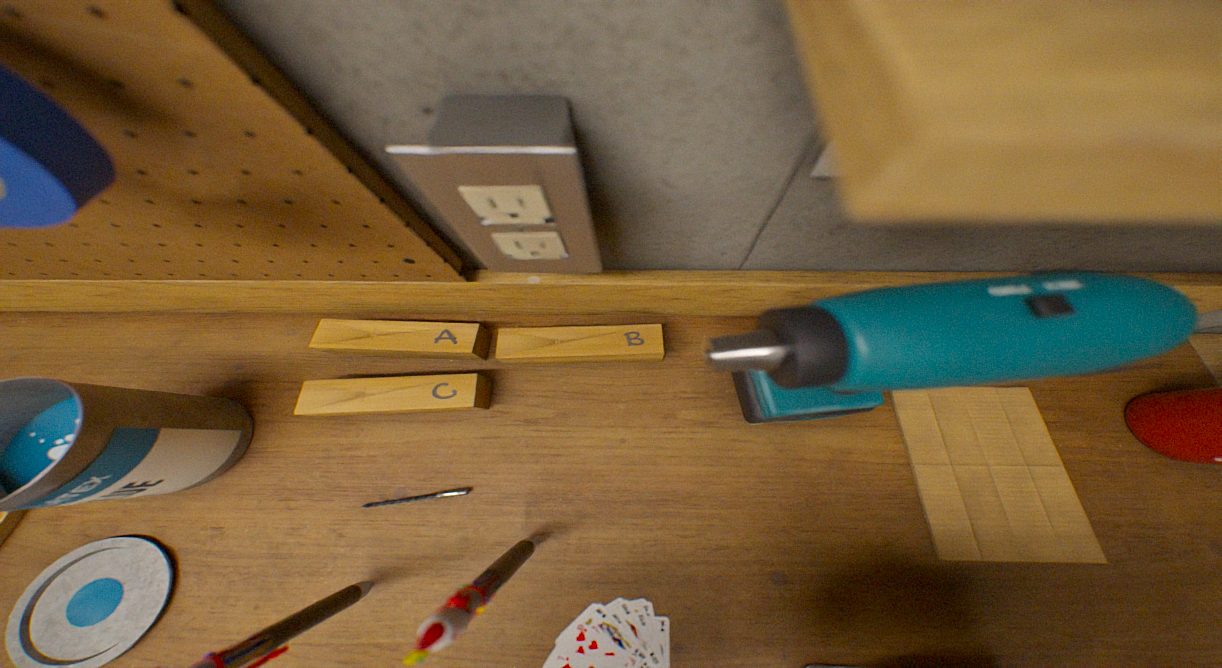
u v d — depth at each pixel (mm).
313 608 249
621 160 210
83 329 414
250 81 143
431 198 174
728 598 302
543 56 154
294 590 307
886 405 368
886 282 329
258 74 150
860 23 57
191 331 411
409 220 249
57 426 293
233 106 153
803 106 175
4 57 135
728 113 179
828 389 310
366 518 329
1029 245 293
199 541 323
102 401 269
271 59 156
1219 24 52
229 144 173
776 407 304
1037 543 312
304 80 165
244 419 360
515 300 373
